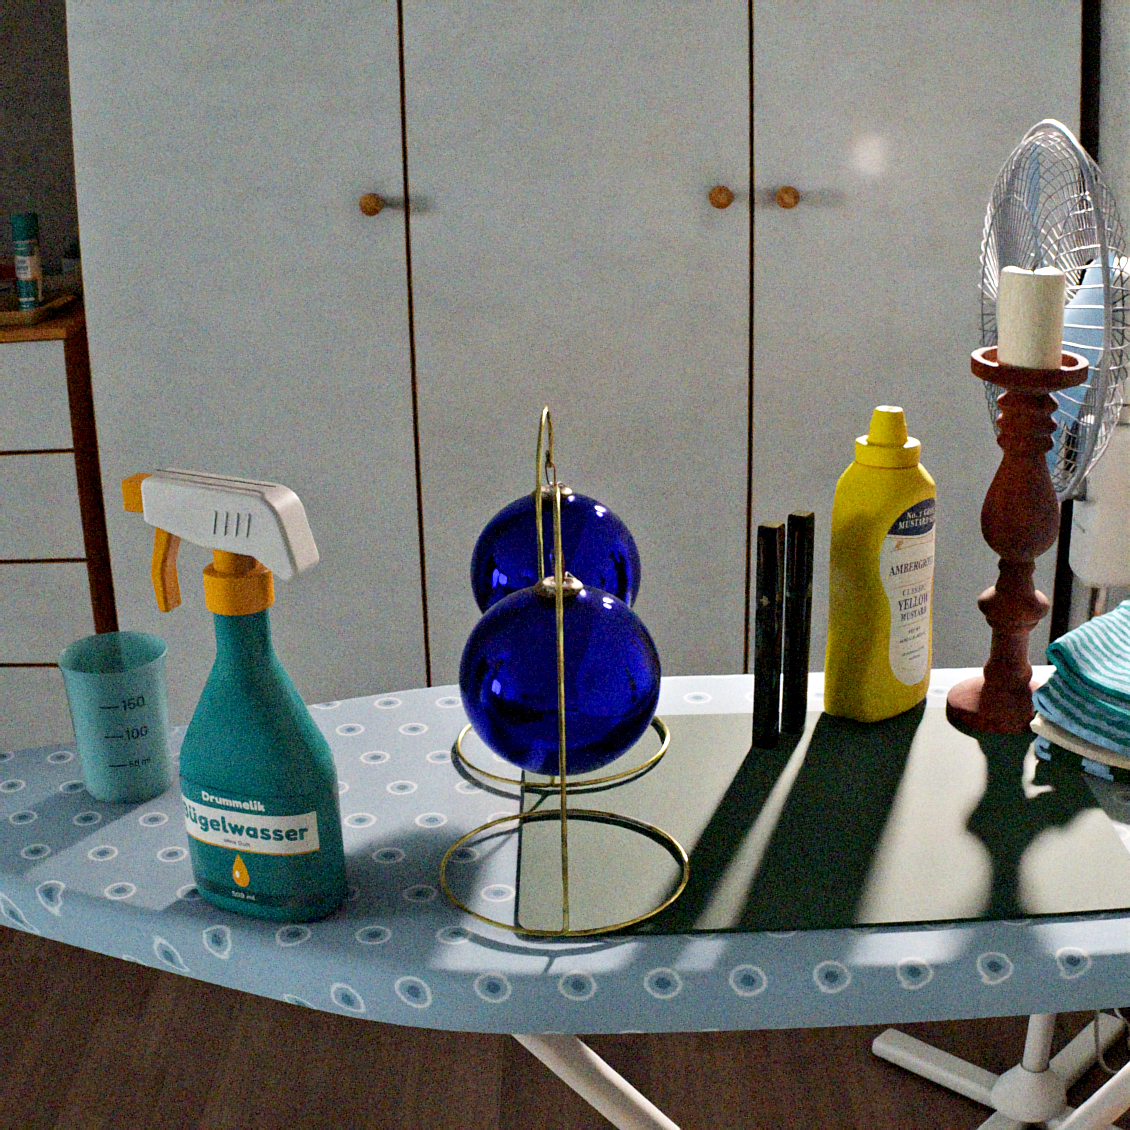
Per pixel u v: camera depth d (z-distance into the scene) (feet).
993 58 7.170
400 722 3.332
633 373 7.721
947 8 7.093
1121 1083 3.321
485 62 7.212
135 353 7.691
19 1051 6.810
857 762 3.086
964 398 7.747
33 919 2.714
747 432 7.817
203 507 2.412
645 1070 6.718
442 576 8.081
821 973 2.432
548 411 3.018
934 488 3.218
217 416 7.801
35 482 8.425
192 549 8.039
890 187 7.396
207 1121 6.388
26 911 2.715
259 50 7.188
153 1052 6.844
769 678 3.098
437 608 8.140
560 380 7.735
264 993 2.563
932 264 7.521
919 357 7.679
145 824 2.918
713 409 7.779
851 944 2.497
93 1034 6.959
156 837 2.871
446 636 8.192
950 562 8.041
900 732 3.206
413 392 7.779
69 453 8.371
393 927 2.582
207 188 7.414
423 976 2.459
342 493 7.935
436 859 2.792
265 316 7.630
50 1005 7.167
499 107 7.285
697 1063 6.752
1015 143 7.309
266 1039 6.957
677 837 2.831
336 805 2.584
